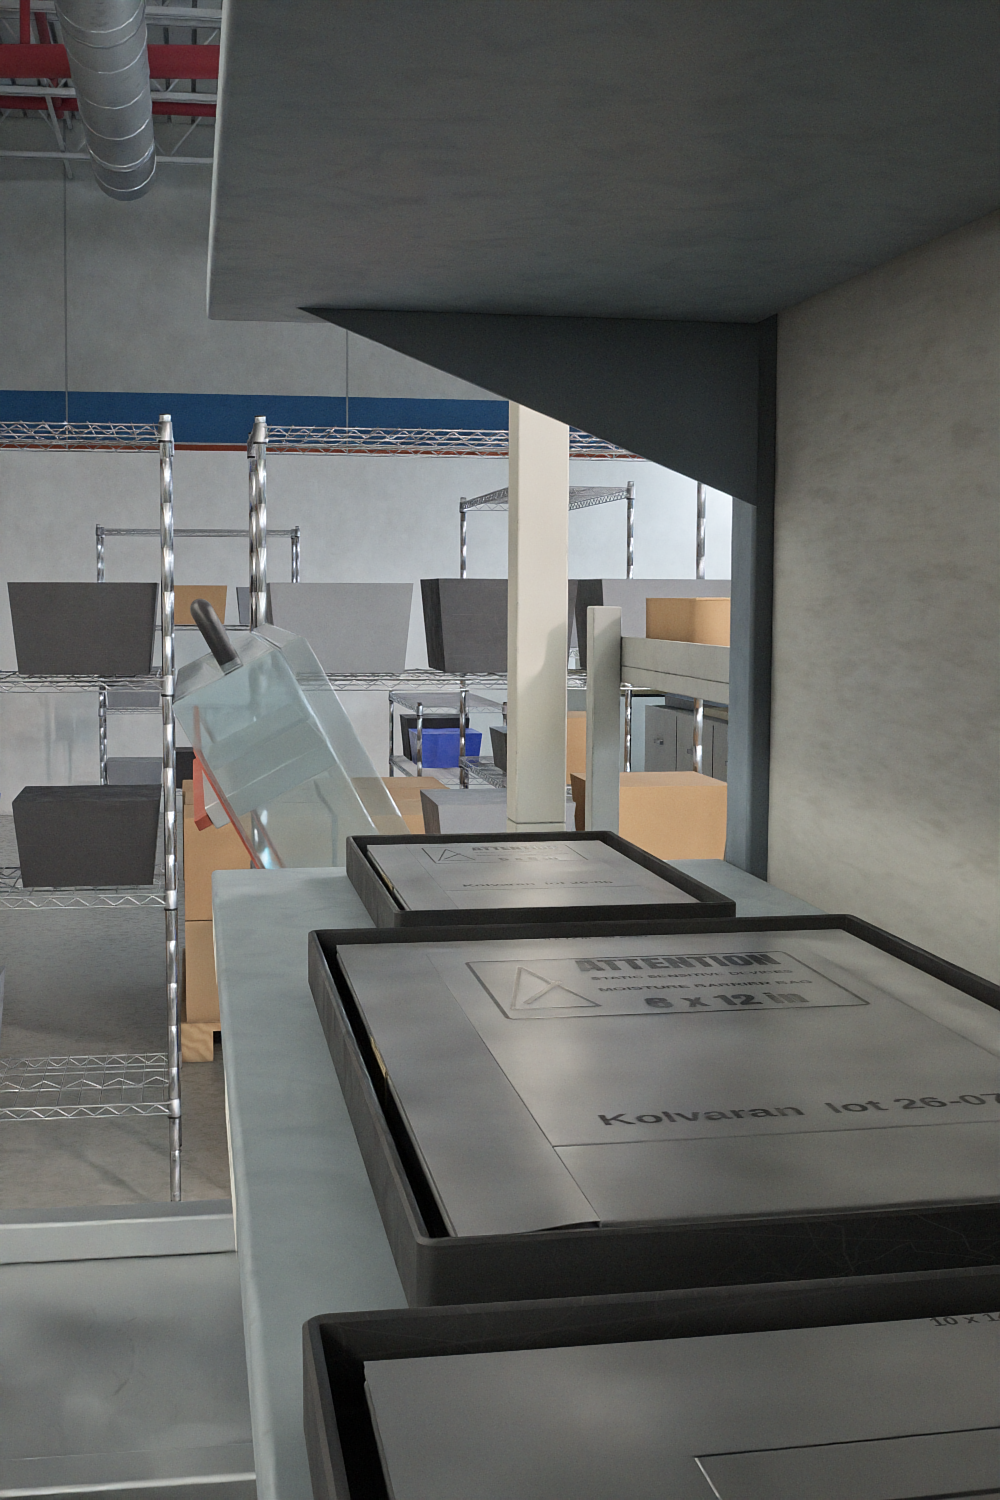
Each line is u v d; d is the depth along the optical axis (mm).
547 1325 314
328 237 702
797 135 540
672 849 4268
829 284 801
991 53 454
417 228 684
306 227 683
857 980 587
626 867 840
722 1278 356
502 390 898
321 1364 288
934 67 467
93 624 3965
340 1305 365
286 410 15123
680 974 595
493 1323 312
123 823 4016
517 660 1803
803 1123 427
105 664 3987
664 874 833
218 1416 1242
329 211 654
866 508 808
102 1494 1071
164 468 3899
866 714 811
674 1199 373
